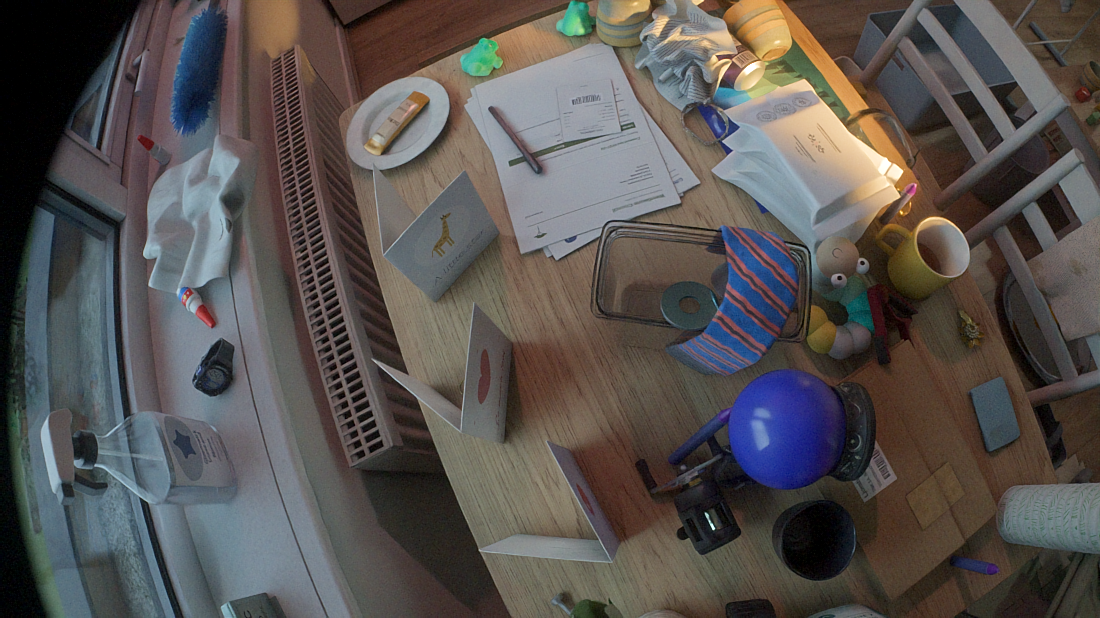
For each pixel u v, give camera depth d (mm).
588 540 645
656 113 732
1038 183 707
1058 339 805
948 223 614
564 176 710
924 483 620
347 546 633
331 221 752
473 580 1021
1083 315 717
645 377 680
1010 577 1347
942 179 1527
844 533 580
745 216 710
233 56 625
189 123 551
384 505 798
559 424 672
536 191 707
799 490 661
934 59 1593
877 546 612
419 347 685
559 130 721
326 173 793
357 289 778
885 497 620
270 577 517
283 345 668
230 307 561
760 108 603
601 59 740
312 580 521
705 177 717
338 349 701
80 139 419
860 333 647
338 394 697
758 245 535
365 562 659
